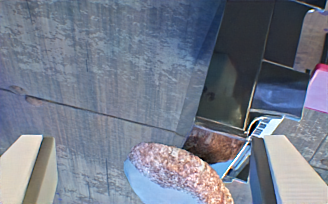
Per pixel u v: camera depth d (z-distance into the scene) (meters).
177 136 0.482
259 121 0.420
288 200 0.109
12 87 0.658
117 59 0.564
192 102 0.441
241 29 0.413
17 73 0.632
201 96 0.396
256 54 0.408
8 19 0.550
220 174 0.439
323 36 0.468
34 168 0.121
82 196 0.907
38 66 0.610
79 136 0.729
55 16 0.529
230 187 0.752
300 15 0.423
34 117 0.714
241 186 0.742
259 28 0.414
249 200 0.772
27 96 0.673
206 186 0.410
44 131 0.741
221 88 0.399
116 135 0.703
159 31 0.512
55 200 0.953
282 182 0.114
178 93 0.590
